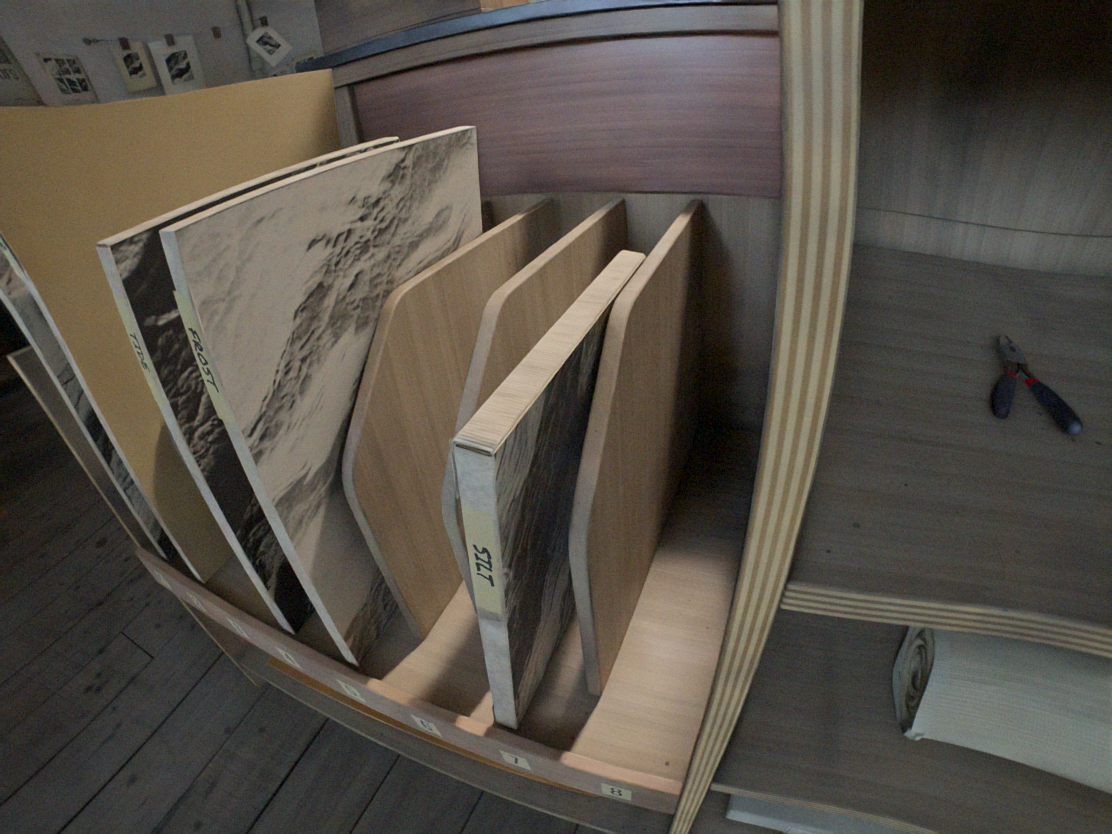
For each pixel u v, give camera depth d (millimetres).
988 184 408
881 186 459
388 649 463
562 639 460
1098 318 329
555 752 359
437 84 675
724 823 495
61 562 1057
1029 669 273
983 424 242
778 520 167
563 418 291
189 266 228
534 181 714
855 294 394
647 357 381
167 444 473
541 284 406
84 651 837
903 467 226
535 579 320
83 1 2406
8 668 812
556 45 592
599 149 656
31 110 296
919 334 331
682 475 626
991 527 186
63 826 591
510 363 376
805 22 89
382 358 378
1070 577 158
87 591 973
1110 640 142
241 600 517
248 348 279
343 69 680
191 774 645
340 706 672
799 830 449
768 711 364
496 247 504
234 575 549
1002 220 419
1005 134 379
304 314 316
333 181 307
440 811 611
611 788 349
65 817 600
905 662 357
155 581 999
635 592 464
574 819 524
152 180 392
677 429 547
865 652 388
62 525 1180
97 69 2517
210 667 818
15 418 1826
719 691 237
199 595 510
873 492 217
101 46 2512
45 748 682
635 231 595
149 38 2555
